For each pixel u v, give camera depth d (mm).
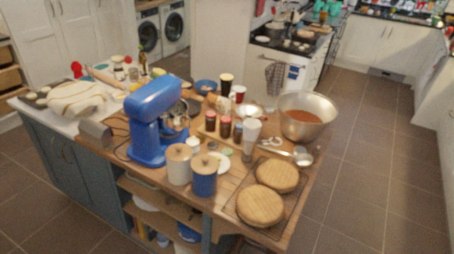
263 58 2807
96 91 1523
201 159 1084
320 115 1533
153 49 4235
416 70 4117
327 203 2325
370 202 2362
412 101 3869
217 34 2879
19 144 2672
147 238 1834
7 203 2132
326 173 2611
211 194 1151
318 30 3205
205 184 1096
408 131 3264
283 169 1237
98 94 1510
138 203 1576
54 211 2101
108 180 1542
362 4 4514
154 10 3932
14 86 2947
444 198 2452
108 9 3298
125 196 1676
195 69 3281
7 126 2806
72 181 1866
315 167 1343
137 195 1469
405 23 3907
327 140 1522
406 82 4311
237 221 1071
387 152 2922
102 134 1304
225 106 1615
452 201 2196
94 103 1470
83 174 1713
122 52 3717
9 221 2011
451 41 3209
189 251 1647
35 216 2057
